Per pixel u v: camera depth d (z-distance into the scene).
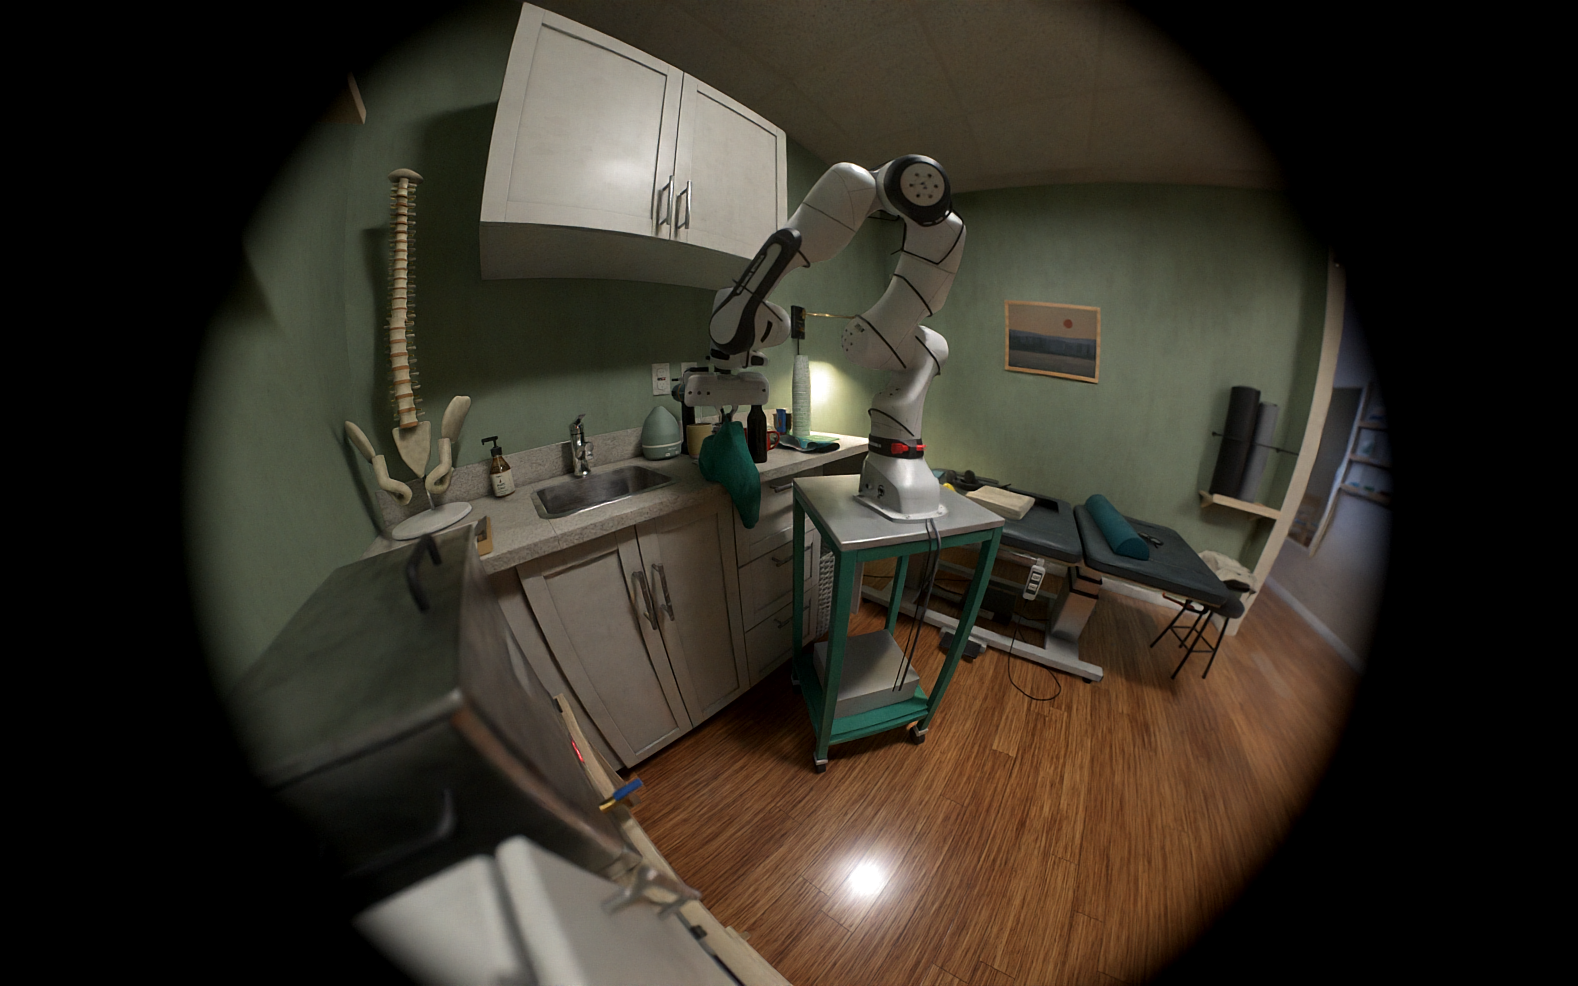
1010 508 1.153
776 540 0.974
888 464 0.635
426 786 0.079
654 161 0.507
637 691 0.697
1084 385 1.354
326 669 0.072
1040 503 1.305
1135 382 1.119
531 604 0.472
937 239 0.402
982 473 1.980
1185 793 0.326
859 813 0.652
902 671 0.851
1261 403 0.554
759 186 0.751
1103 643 1.070
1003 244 1.387
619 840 0.215
